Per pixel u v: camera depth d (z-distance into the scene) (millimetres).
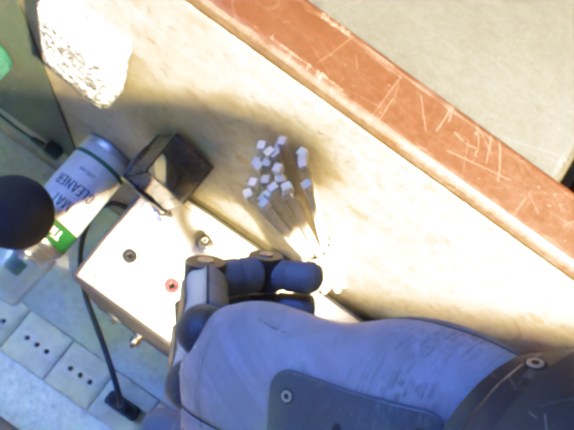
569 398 104
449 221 311
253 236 525
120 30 350
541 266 295
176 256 505
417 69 306
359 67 283
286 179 331
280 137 330
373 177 320
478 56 314
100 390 713
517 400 107
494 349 133
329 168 340
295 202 333
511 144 306
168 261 504
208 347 157
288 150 337
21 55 480
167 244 507
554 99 316
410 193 311
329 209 386
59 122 576
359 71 282
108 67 347
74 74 384
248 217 491
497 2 323
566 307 314
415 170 291
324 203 383
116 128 501
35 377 735
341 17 305
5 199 451
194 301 175
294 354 145
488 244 307
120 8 329
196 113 384
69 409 734
